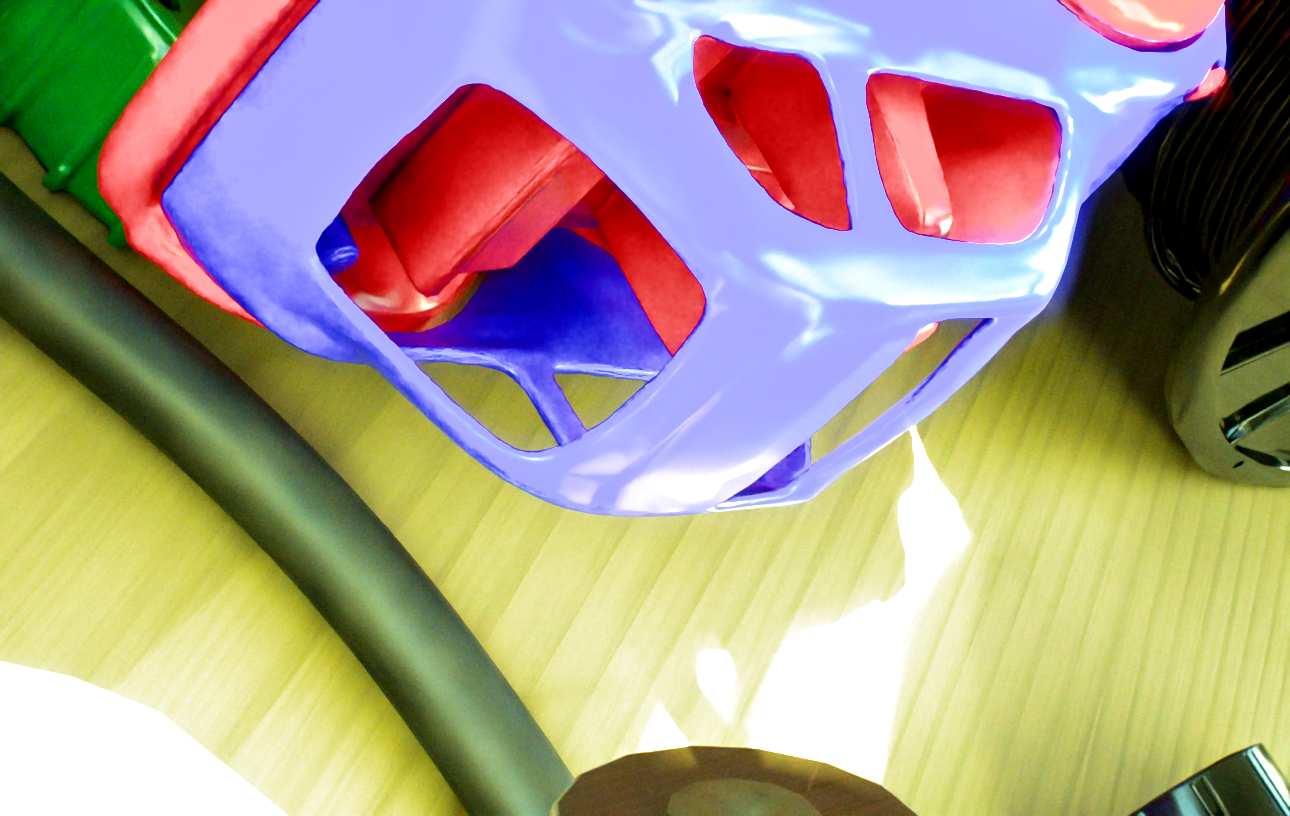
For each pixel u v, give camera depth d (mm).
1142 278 461
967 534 385
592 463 281
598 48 261
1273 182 373
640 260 318
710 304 266
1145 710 388
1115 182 474
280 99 272
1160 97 320
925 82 315
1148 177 405
